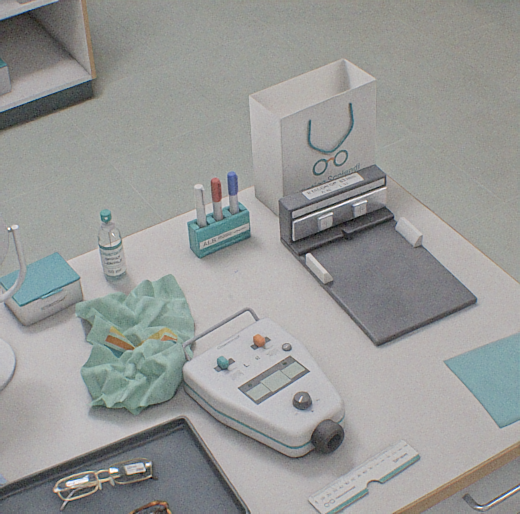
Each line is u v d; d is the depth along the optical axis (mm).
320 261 1798
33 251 3061
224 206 1939
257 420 1500
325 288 1758
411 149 3331
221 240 1839
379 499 1450
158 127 3487
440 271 1765
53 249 3063
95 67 3790
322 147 1858
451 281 1746
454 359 1634
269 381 1544
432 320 1691
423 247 1811
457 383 1598
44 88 3497
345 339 1679
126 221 3139
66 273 1753
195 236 1814
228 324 1717
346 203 1826
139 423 1574
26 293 1722
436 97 3541
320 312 1726
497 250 2964
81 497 1469
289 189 1865
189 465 1503
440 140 3360
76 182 3291
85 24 3432
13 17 3881
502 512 1631
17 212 3198
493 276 1767
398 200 1927
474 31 3857
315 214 1806
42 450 1543
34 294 1719
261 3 4077
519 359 1620
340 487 1465
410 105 3512
